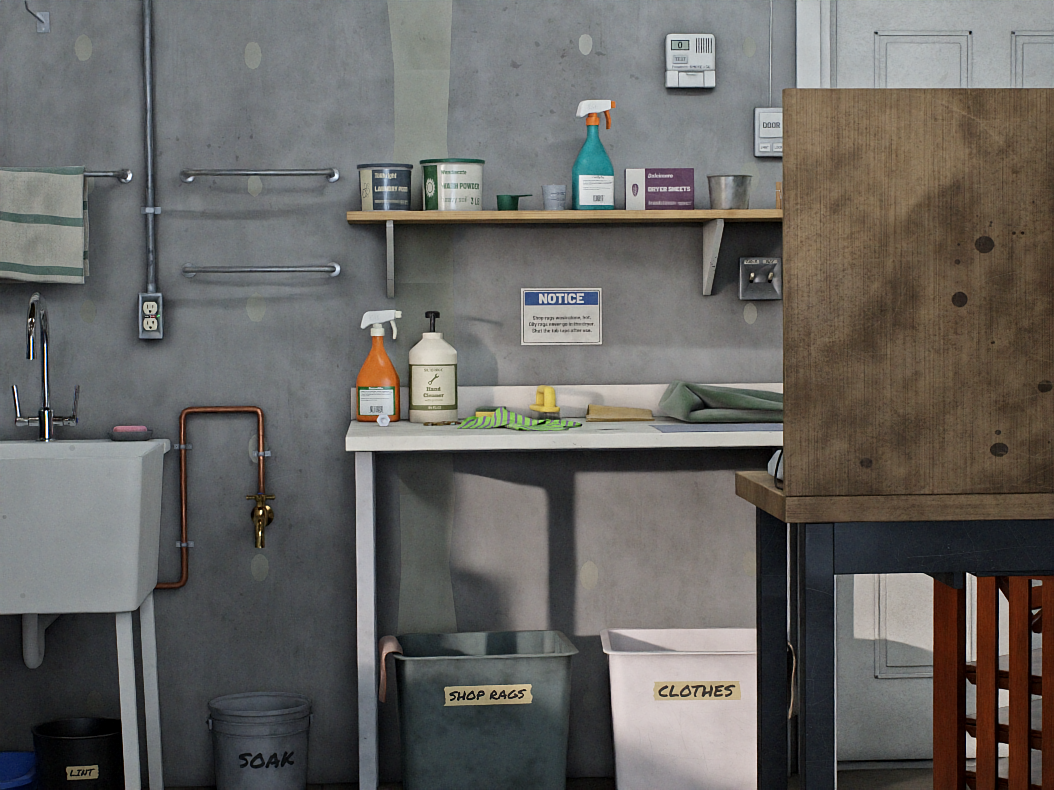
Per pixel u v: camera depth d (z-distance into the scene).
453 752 4.634
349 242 5.069
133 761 4.524
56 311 5.030
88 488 4.461
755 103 5.119
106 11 5.006
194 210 5.041
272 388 5.072
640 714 4.667
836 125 3.039
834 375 3.056
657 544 5.151
